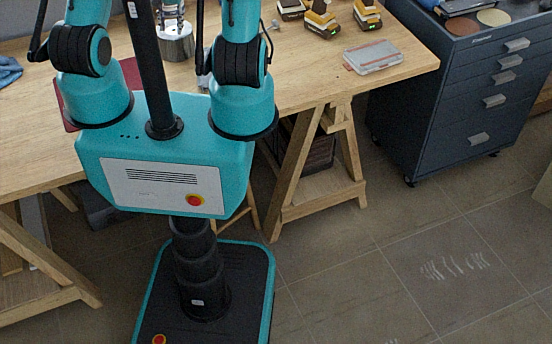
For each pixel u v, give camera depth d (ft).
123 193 4.318
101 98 3.912
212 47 3.612
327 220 8.096
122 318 7.072
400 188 8.497
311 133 6.416
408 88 7.338
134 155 3.947
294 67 6.051
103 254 7.731
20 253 5.809
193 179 4.073
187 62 6.129
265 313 6.253
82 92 3.839
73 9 3.713
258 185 8.562
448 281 7.394
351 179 7.572
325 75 5.952
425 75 6.870
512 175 8.656
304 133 6.433
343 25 6.591
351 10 6.810
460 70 6.572
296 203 7.297
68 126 5.428
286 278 7.446
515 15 6.599
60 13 6.598
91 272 7.536
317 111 6.177
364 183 7.606
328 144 7.323
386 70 6.002
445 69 6.448
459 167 8.780
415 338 6.856
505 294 7.256
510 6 6.733
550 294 7.250
